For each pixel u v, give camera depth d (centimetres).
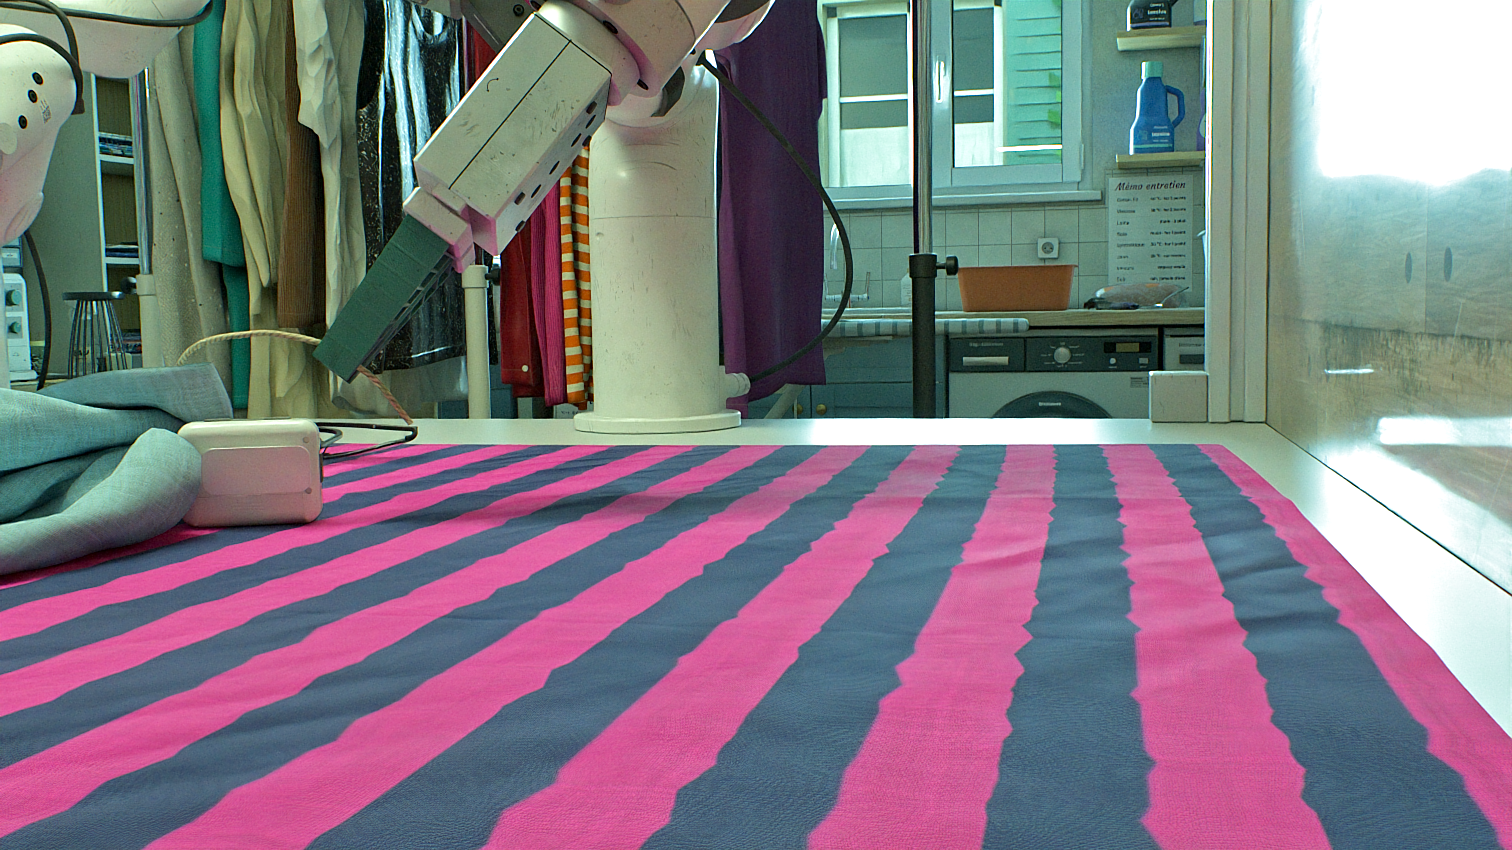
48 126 92.4
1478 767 27.4
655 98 96.3
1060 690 33.4
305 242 182.4
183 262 187.7
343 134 187.9
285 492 60.7
